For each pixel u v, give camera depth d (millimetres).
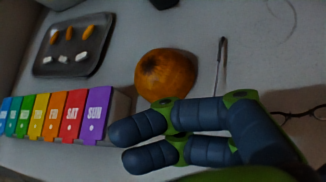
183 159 135
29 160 342
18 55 457
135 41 321
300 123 195
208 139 130
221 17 272
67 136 272
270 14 244
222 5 277
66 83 359
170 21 305
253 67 234
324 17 214
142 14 334
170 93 247
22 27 465
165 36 300
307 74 206
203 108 126
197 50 271
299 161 68
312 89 200
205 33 275
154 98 251
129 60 314
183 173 229
